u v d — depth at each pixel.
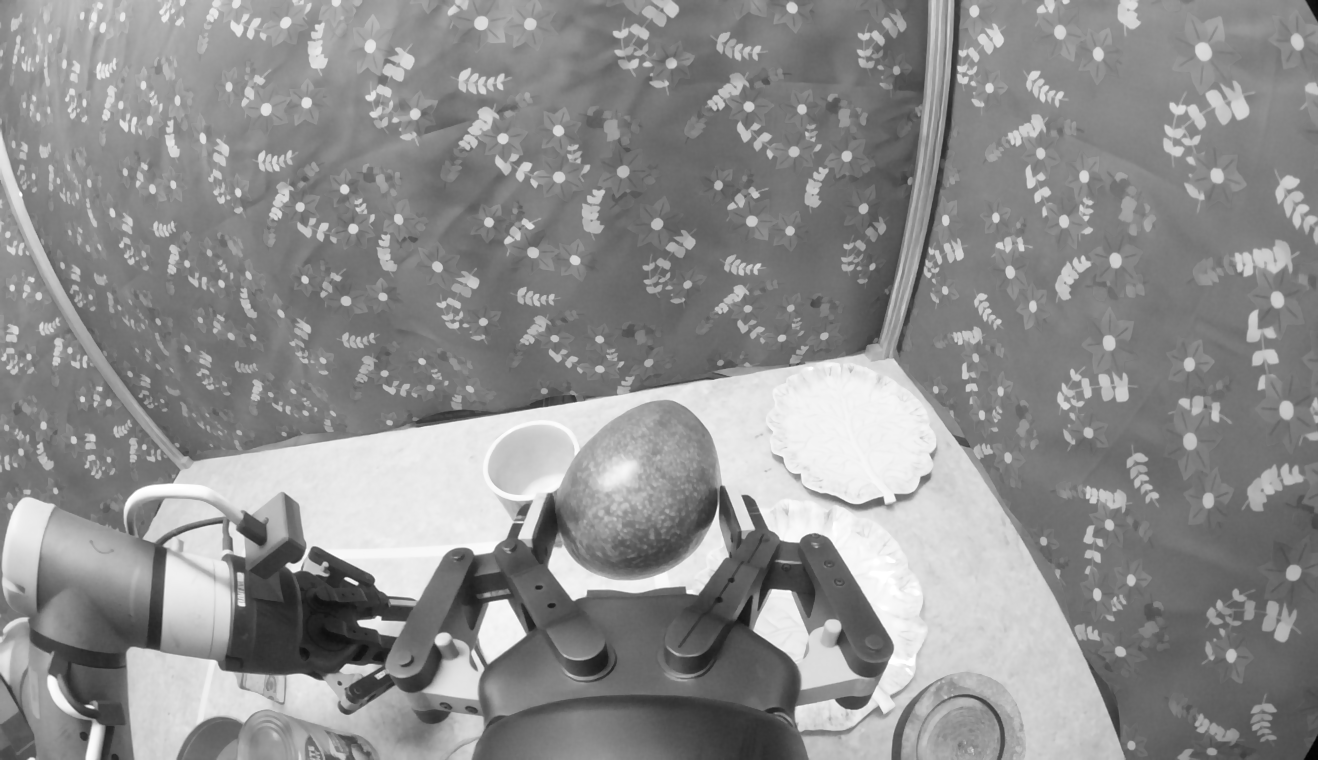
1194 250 0.122
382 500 0.442
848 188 0.399
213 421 0.479
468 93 0.306
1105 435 0.224
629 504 0.157
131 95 0.173
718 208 0.414
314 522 0.417
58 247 0.211
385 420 0.523
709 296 0.482
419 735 0.246
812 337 0.529
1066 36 0.160
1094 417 0.233
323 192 0.331
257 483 0.469
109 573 0.082
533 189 0.374
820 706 0.241
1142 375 0.184
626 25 0.281
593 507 0.160
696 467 0.175
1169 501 0.155
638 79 0.315
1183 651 0.110
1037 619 0.250
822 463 0.418
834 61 0.313
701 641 0.090
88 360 0.307
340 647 0.197
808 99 0.339
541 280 0.442
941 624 0.278
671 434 0.181
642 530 0.155
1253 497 0.079
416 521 0.418
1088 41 0.143
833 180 0.395
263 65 0.226
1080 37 0.148
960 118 0.315
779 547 0.142
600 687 0.086
